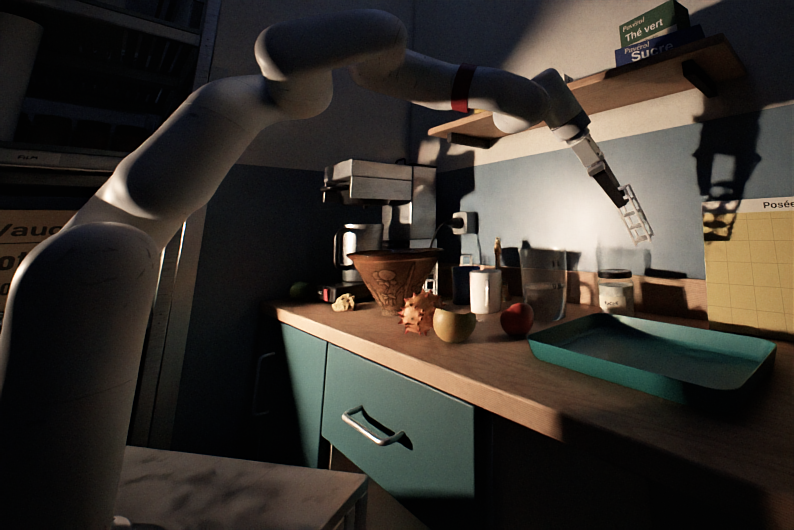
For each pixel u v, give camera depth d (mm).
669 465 318
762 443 328
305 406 819
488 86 574
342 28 482
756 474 288
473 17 1422
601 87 804
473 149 1309
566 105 669
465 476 479
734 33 791
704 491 298
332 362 765
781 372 478
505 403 444
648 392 425
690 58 674
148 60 1296
